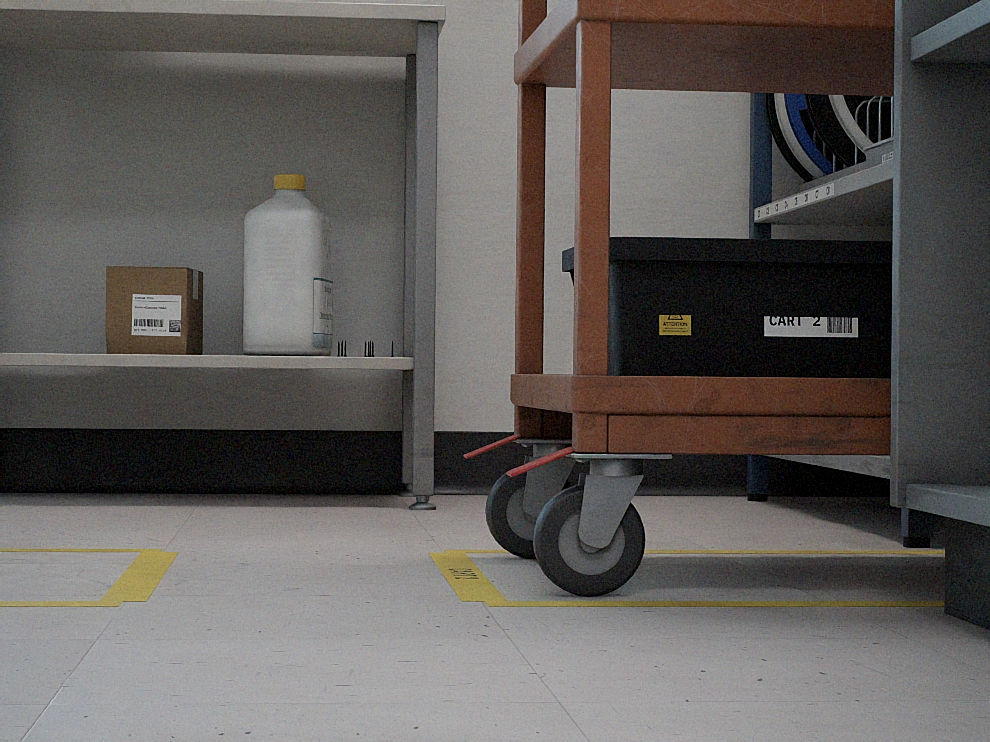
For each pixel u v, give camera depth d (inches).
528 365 89.91
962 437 69.93
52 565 84.41
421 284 119.92
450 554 91.13
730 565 87.46
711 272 78.16
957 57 68.64
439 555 90.58
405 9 119.45
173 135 133.46
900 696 52.34
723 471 136.56
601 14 73.66
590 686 53.47
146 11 118.12
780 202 124.02
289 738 45.51
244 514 114.91
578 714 49.09
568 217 135.76
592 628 65.54
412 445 120.63
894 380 70.04
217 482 133.58
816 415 74.76
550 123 135.66
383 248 134.67
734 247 77.77
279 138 134.07
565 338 135.74
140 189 133.27
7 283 132.51
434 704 50.34
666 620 67.85
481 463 135.12
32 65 132.66
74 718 47.81
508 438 89.45
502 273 135.37
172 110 133.45
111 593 74.07
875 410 74.81
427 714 48.87
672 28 75.16
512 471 74.59
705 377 74.09
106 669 55.59
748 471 131.79
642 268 77.85
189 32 124.86
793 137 127.15
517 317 90.09
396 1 134.75
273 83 134.04
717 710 49.87
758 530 107.08
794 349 78.76
